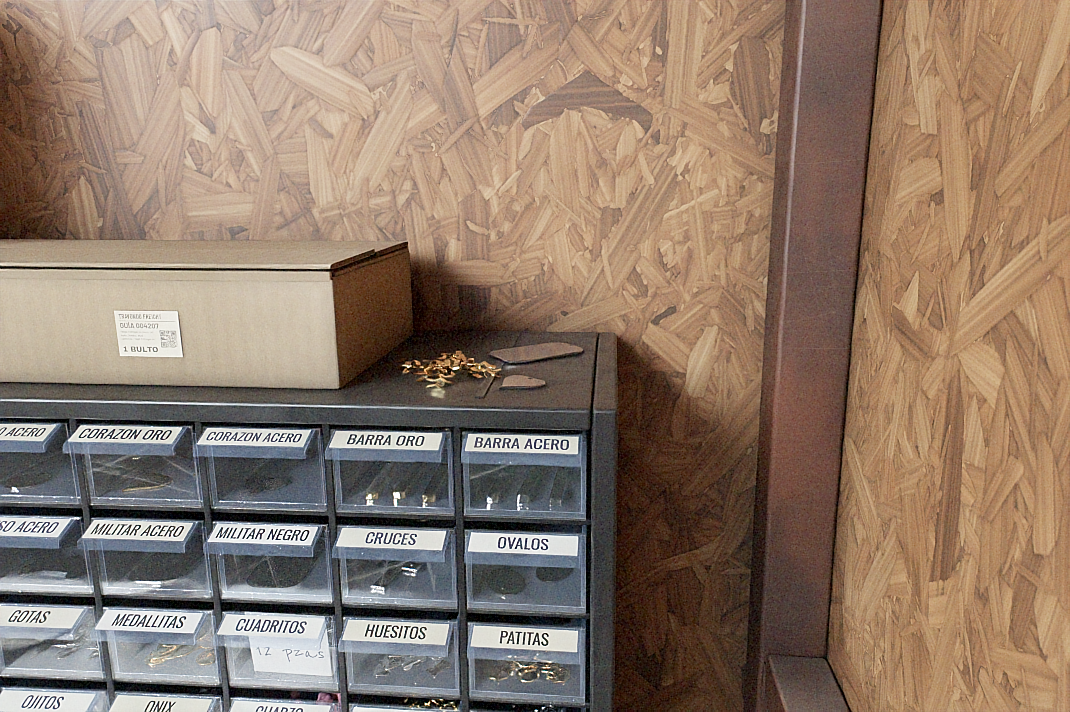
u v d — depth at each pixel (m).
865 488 0.404
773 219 0.446
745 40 0.435
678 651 0.525
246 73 0.468
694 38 0.437
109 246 0.428
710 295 0.469
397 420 0.326
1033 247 0.249
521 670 0.382
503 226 0.472
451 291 0.485
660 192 0.458
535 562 0.401
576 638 0.349
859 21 0.391
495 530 0.438
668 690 0.532
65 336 0.356
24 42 0.478
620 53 0.443
